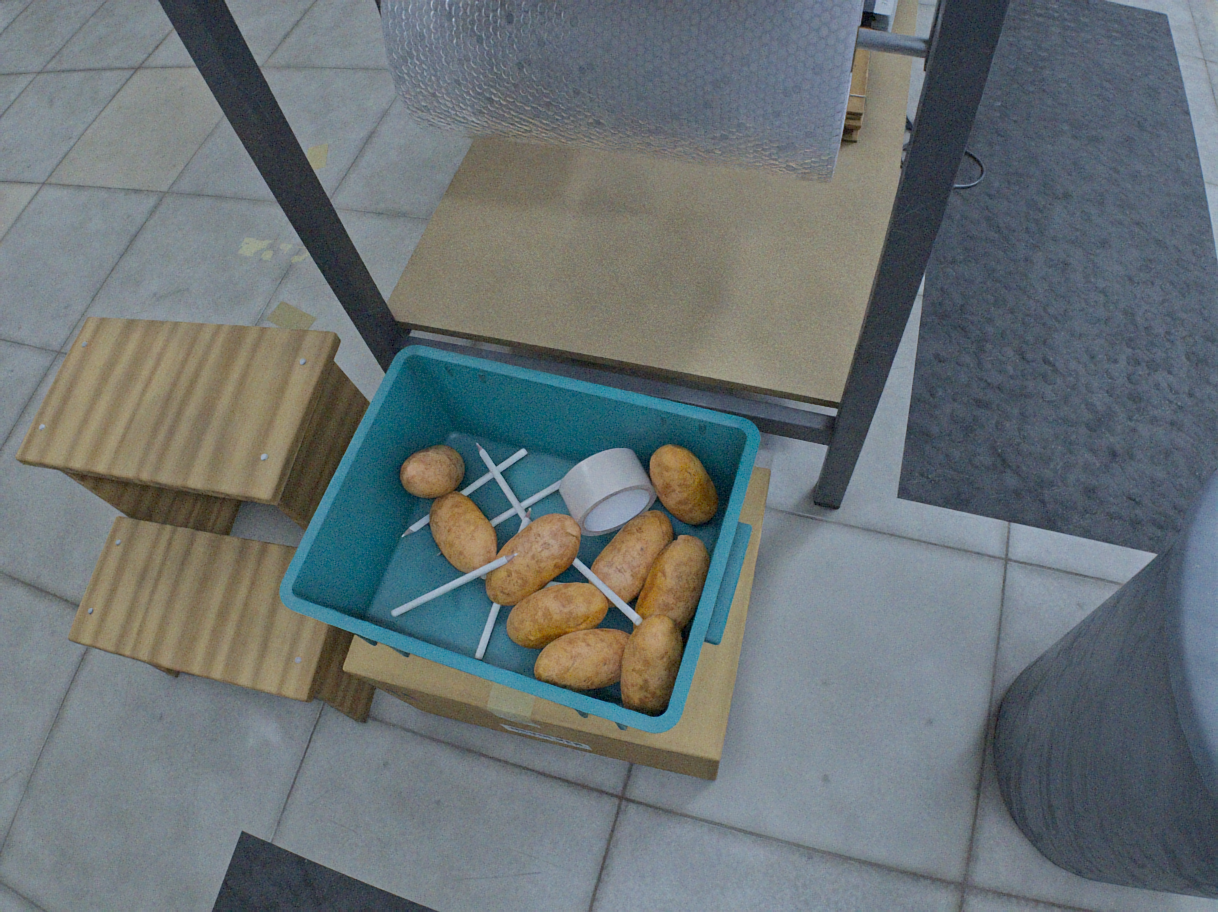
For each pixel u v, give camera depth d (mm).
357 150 1635
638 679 721
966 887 906
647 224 1141
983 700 1007
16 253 1647
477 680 823
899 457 1180
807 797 979
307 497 876
